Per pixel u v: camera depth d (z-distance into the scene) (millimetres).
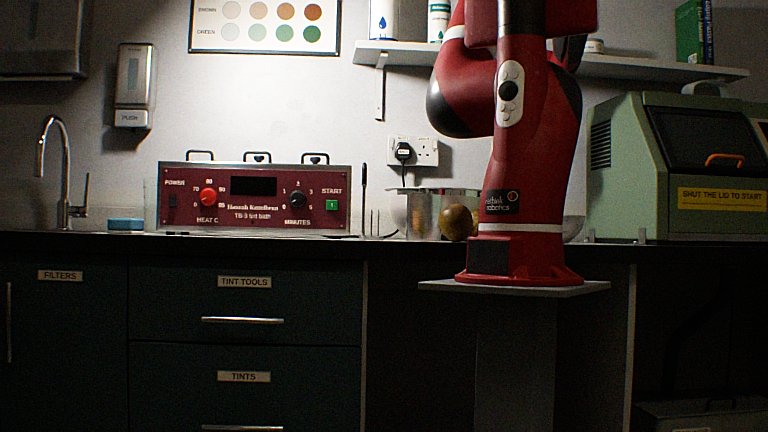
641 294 2289
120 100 2044
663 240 1713
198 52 2153
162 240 1535
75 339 1533
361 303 1599
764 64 2355
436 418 2214
